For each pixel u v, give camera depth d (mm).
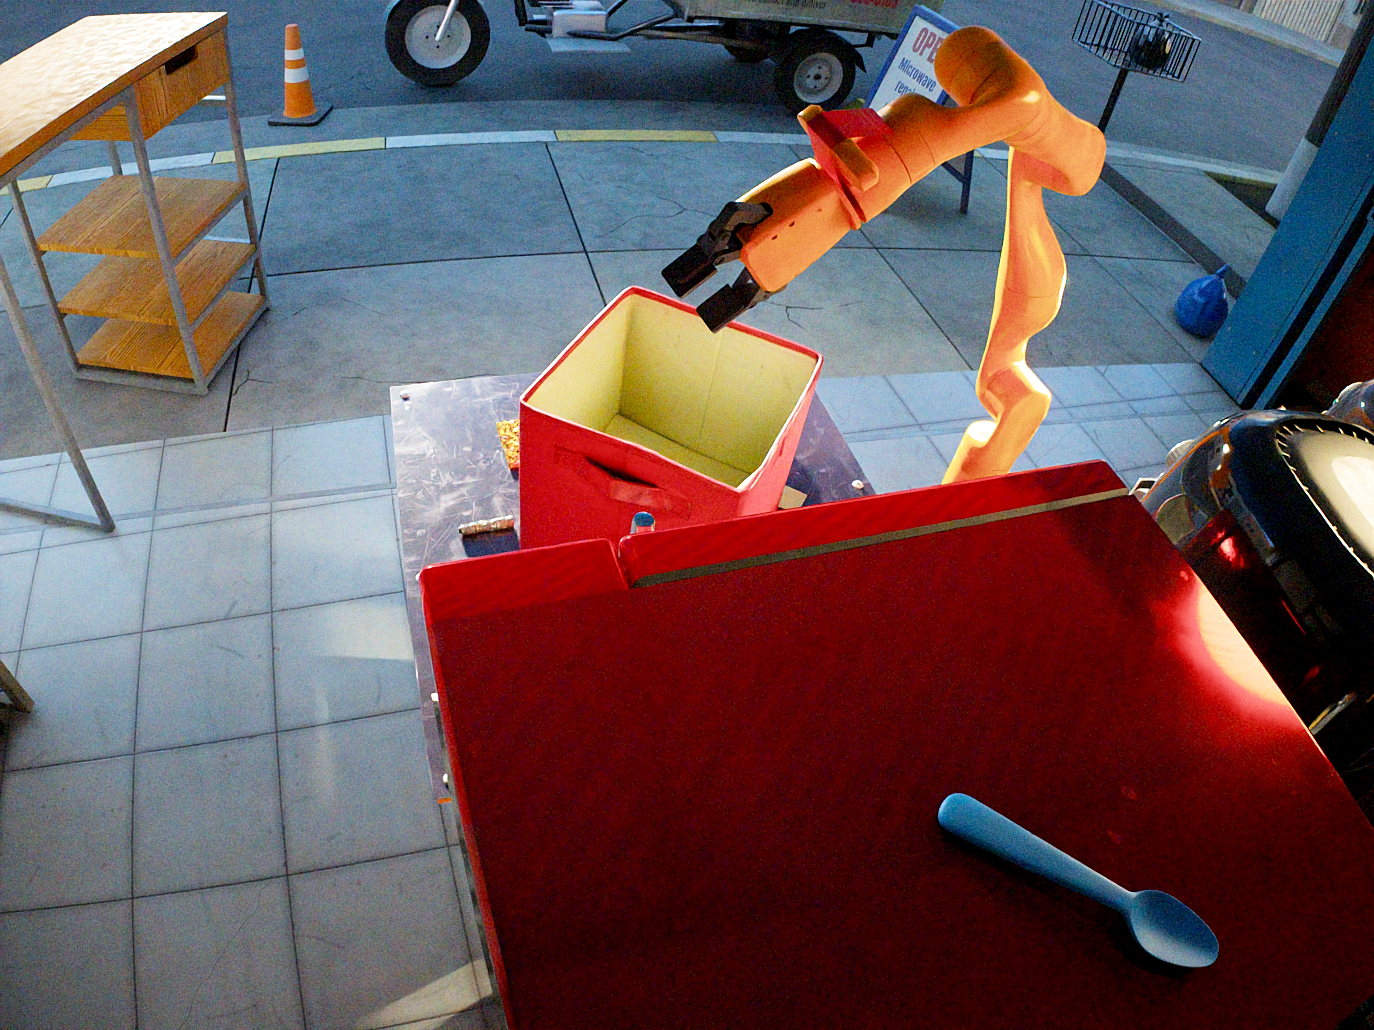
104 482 2046
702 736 395
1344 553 485
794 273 758
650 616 438
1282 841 382
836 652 437
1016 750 408
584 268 3001
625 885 341
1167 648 466
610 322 1059
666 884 344
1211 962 327
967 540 506
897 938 337
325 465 2195
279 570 1946
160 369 2283
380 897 1474
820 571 474
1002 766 401
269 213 3059
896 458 2511
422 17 3826
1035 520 526
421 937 1436
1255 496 541
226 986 1305
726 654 428
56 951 1267
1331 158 2440
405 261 2908
